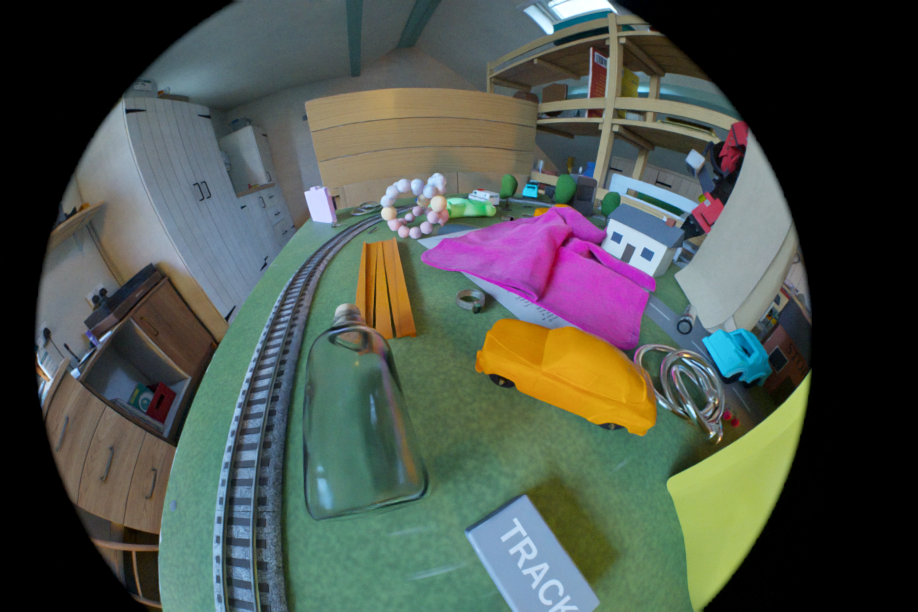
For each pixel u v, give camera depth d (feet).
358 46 3.210
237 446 0.258
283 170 7.466
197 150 2.421
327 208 1.127
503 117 1.964
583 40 0.714
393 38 3.838
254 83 3.536
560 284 0.523
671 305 0.464
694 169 0.402
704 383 0.235
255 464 0.236
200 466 0.237
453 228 0.910
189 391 2.967
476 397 0.327
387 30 3.140
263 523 0.185
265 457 0.252
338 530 0.200
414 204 1.313
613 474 0.212
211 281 3.387
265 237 6.102
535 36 2.324
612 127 1.195
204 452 0.256
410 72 5.663
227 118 4.730
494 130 2.090
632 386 0.216
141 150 1.088
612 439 0.247
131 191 1.327
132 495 0.937
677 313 0.436
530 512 0.177
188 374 2.931
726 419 0.192
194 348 3.181
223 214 3.725
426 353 0.397
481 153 2.309
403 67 5.438
